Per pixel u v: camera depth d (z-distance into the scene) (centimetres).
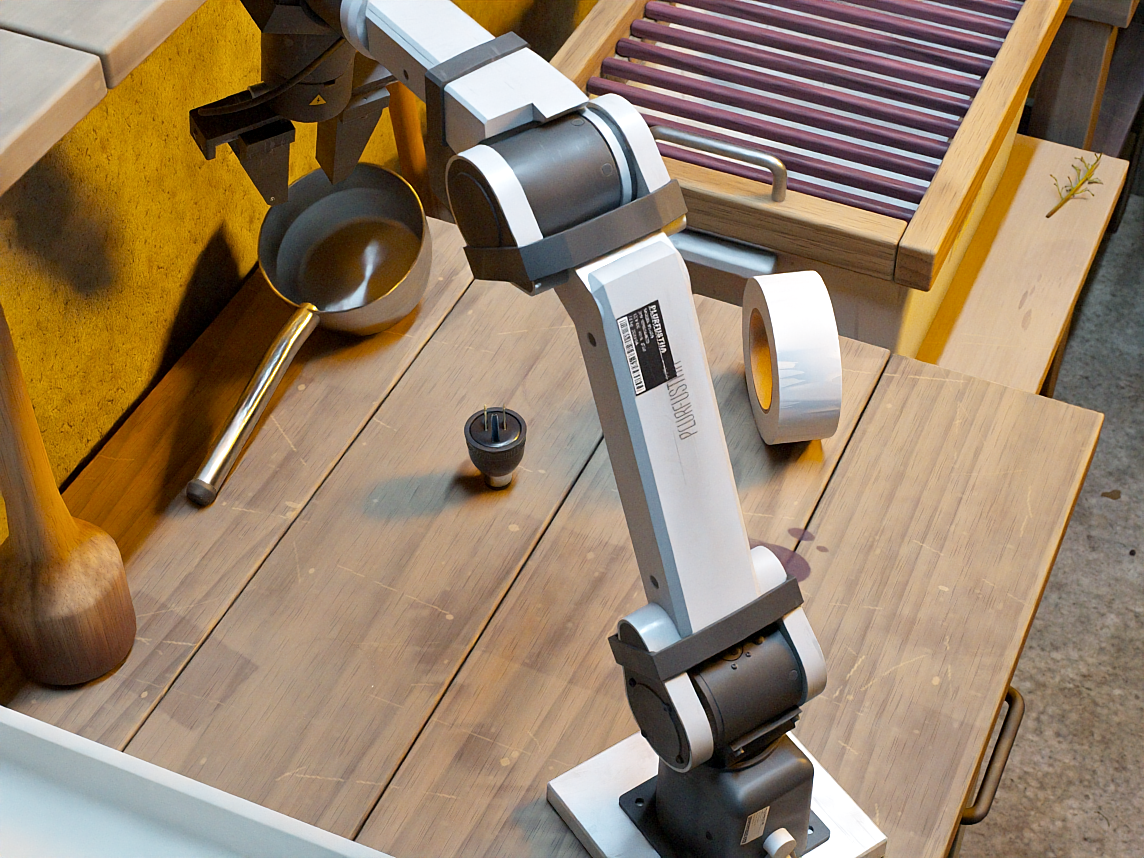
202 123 118.1
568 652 122.4
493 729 118.2
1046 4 166.6
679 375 94.1
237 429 132.4
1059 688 218.8
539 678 120.9
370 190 144.7
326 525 130.2
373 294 145.1
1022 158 190.7
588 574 126.9
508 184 91.6
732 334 143.3
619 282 91.3
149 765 111.8
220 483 131.4
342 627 124.0
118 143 128.9
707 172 150.5
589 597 125.5
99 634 118.0
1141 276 269.0
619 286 91.3
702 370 94.8
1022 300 175.7
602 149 93.9
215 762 116.7
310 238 146.3
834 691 120.0
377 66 122.5
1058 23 169.6
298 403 138.6
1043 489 131.9
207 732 118.3
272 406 138.4
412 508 131.3
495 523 130.2
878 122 192.0
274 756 116.9
